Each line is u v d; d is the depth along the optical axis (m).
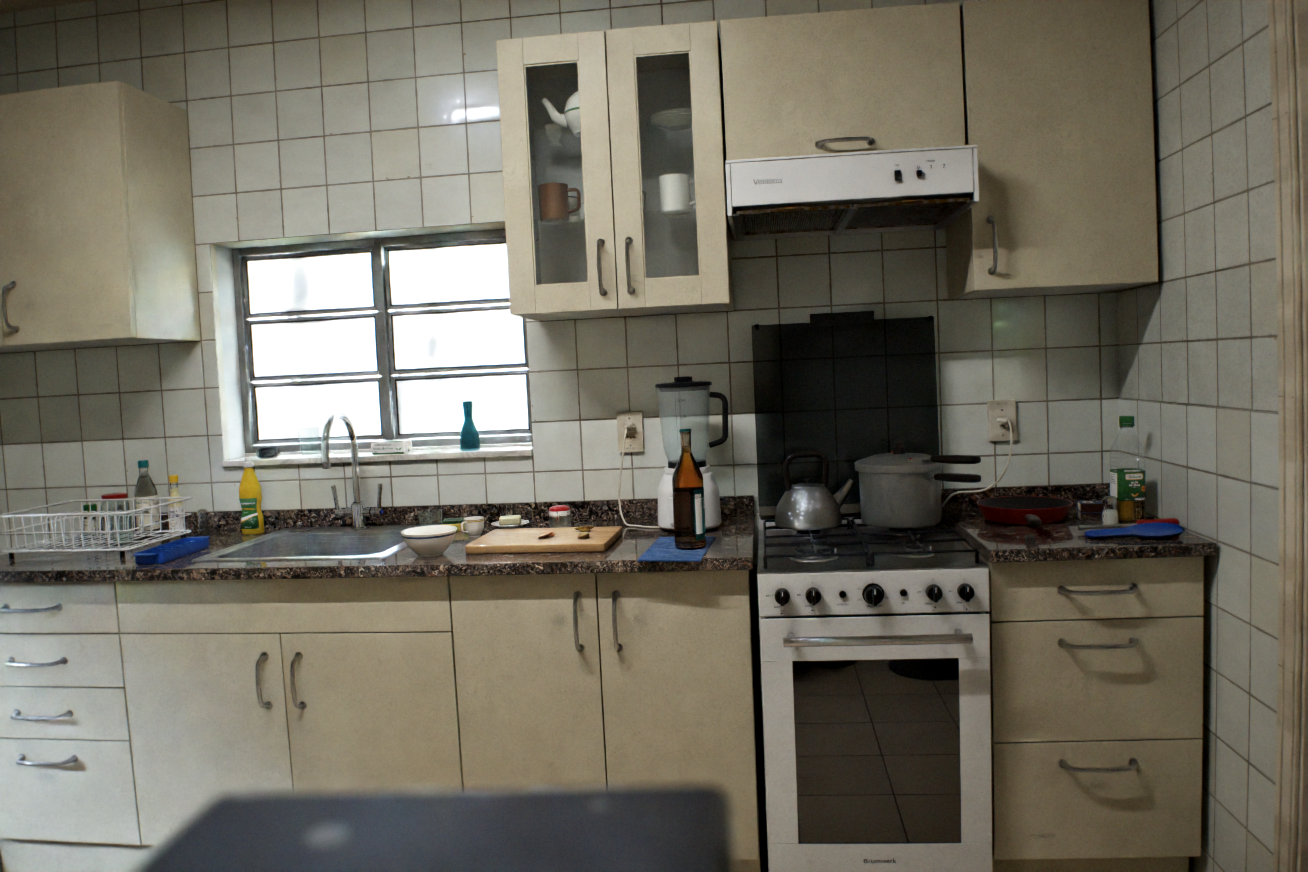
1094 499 2.647
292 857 0.266
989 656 2.109
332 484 2.910
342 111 2.832
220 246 2.966
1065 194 2.308
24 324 2.635
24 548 2.614
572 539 2.377
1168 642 2.107
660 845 0.266
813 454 2.536
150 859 0.267
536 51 2.427
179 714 2.385
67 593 2.399
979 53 2.308
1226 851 2.047
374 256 2.977
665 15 2.710
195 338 2.899
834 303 2.710
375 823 0.286
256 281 3.044
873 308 2.699
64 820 2.444
